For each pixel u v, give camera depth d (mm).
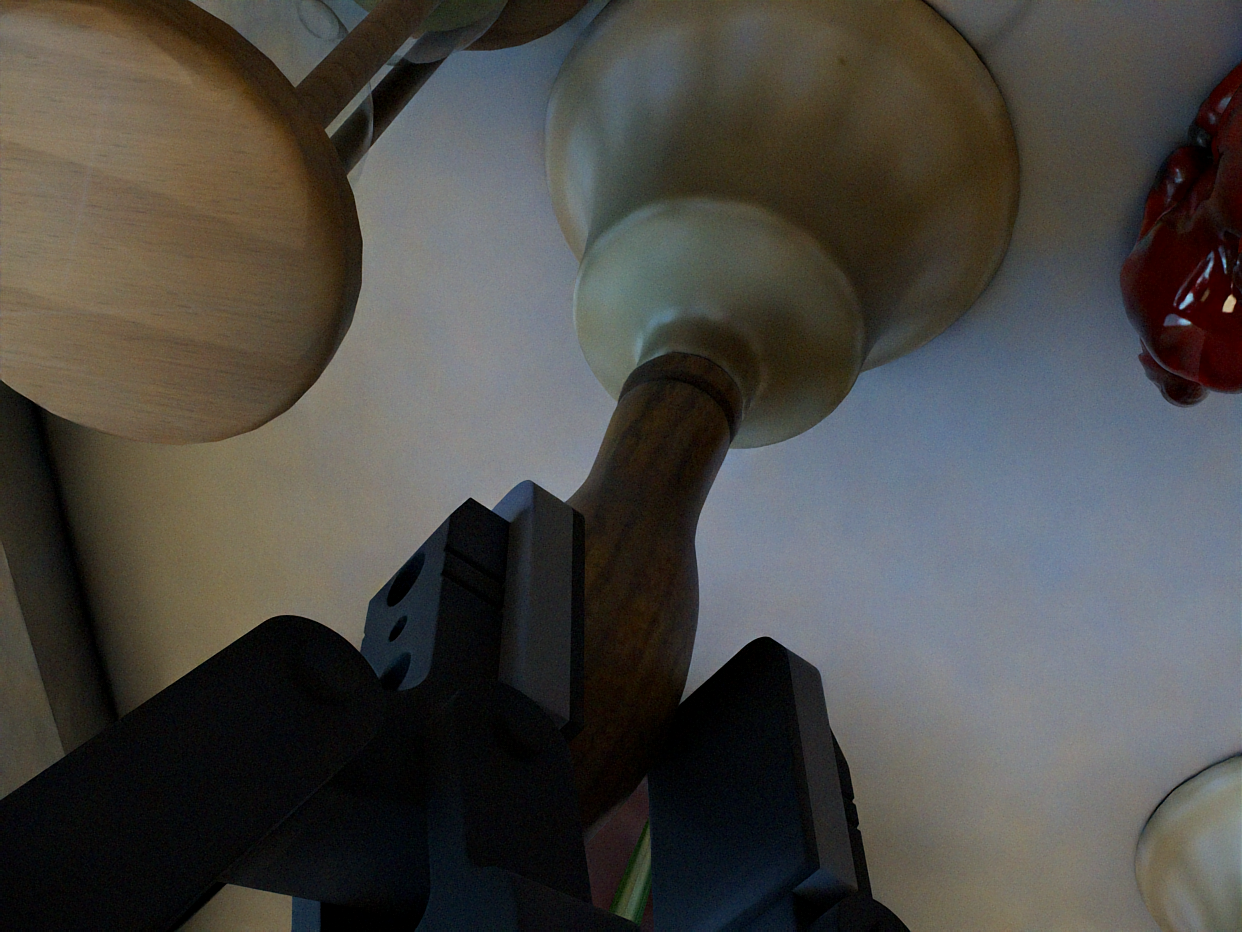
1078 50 261
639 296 240
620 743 173
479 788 128
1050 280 287
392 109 247
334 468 355
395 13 189
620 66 270
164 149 162
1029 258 286
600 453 216
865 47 258
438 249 315
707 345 231
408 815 130
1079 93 265
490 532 167
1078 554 321
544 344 322
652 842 180
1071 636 334
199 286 172
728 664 189
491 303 319
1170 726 342
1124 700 341
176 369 180
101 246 172
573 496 204
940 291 278
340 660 125
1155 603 324
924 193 261
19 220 172
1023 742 355
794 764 166
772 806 165
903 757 367
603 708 173
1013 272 288
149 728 108
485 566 162
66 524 390
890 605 341
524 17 270
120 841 100
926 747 363
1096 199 276
